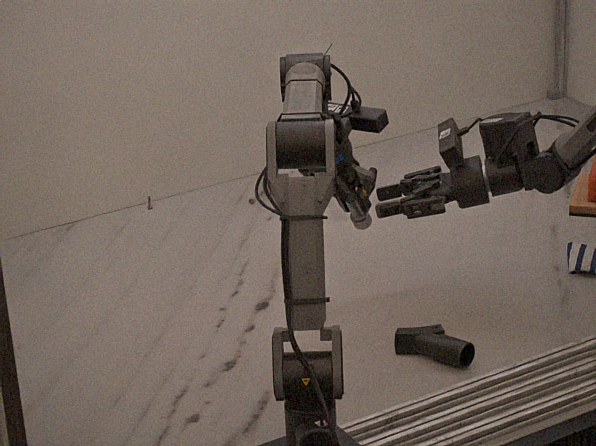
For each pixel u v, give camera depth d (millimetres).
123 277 2439
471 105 3033
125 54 2593
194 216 2651
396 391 2071
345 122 2209
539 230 2532
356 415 2018
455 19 2937
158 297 2367
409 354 2164
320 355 1811
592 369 2075
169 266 2469
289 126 1825
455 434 1928
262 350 2194
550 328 2216
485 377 2058
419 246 2496
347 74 2849
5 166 2549
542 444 1938
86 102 2586
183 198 2728
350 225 2586
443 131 2250
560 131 2950
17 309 2351
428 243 2505
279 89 2781
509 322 2239
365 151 2900
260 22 2711
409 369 2124
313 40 2783
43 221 2622
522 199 2654
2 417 1541
